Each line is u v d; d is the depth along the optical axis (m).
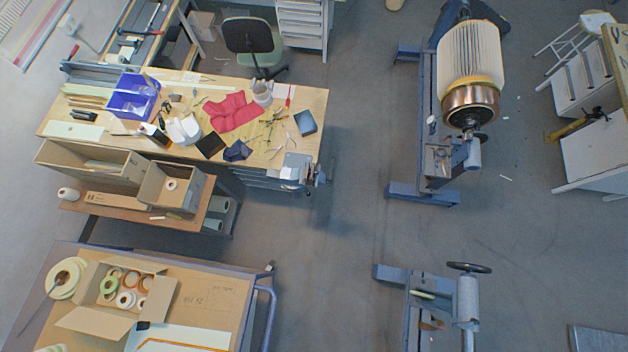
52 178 1.988
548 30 3.142
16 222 1.798
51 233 2.040
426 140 2.290
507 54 3.026
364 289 2.192
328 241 2.332
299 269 2.255
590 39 3.083
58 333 1.303
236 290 1.358
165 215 1.698
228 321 1.309
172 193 1.744
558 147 2.611
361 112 2.789
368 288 2.194
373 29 3.194
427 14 3.265
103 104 1.845
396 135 2.687
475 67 1.570
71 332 1.304
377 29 3.193
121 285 1.371
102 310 1.261
